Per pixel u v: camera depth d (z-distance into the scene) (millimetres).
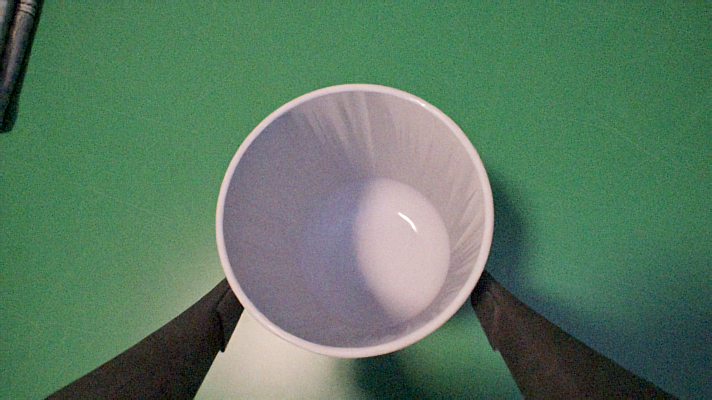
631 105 186
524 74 196
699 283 164
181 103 212
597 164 181
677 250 168
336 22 215
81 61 226
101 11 234
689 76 187
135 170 205
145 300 187
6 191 210
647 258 169
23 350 187
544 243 175
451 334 169
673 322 162
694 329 160
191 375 82
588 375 71
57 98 221
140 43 225
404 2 214
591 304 167
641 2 199
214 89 212
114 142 210
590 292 168
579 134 185
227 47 218
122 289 190
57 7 238
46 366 184
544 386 74
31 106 222
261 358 175
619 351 161
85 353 184
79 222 201
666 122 183
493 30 204
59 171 209
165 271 190
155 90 216
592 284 169
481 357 166
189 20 225
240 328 179
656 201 174
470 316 170
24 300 193
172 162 204
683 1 197
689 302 163
